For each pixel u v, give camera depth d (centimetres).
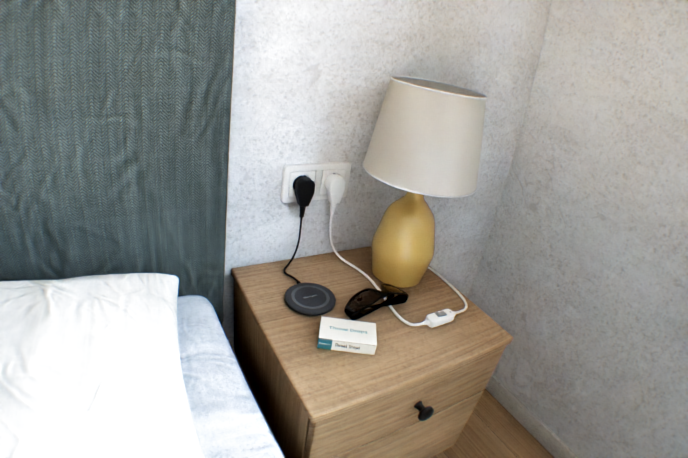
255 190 78.8
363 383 60.1
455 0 79.2
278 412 69.1
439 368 64.7
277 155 77.6
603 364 92.0
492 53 91.0
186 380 51.6
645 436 79.9
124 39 48.6
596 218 91.9
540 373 110.5
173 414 36.8
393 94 68.3
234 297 85.3
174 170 61.2
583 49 87.5
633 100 78.8
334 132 81.2
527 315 113.9
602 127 87.2
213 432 45.2
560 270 102.8
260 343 72.5
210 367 54.5
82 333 40.7
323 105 77.2
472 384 75.7
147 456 31.3
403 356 66.4
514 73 97.7
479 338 72.7
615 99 82.8
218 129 62.3
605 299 91.2
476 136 67.7
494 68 93.6
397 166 68.9
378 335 70.4
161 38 51.1
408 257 79.6
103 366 37.8
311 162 81.9
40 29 42.0
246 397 51.9
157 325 47.7
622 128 82.5
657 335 78.7
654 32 70.4
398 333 71.6
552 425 106.6
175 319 53.5
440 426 79.0
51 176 51.4
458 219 113.3
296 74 71.5
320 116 78.0
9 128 45.3
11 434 26.6
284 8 64.5
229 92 60.5
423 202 79.8
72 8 43.1
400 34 77.4
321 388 58.1
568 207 98.8
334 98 77.5
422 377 62.7
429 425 75.6
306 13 66.7
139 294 51.4
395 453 74.9
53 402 31.4
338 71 75.1
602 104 86.1
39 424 28.8
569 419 101.3
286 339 66.5
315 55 71.4
